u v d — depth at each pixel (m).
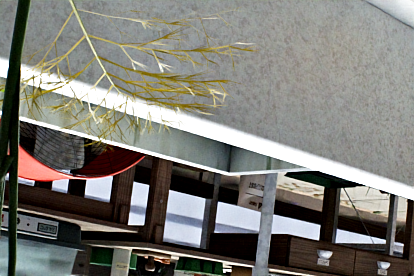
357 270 3.836
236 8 0.384
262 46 0.394
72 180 3.537
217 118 0.372
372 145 0.448
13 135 0.207
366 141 0.445
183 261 3.296
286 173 4.289
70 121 1.321
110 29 0.335
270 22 0.399
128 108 0.349
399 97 0.469
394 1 0.447
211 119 0.370
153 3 0.351
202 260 3.293
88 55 0.327
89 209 2.885
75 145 2.211
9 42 0.303
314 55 0.419
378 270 3.943
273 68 0.398
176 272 3.611
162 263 3.896
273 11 0.401
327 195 4.657
